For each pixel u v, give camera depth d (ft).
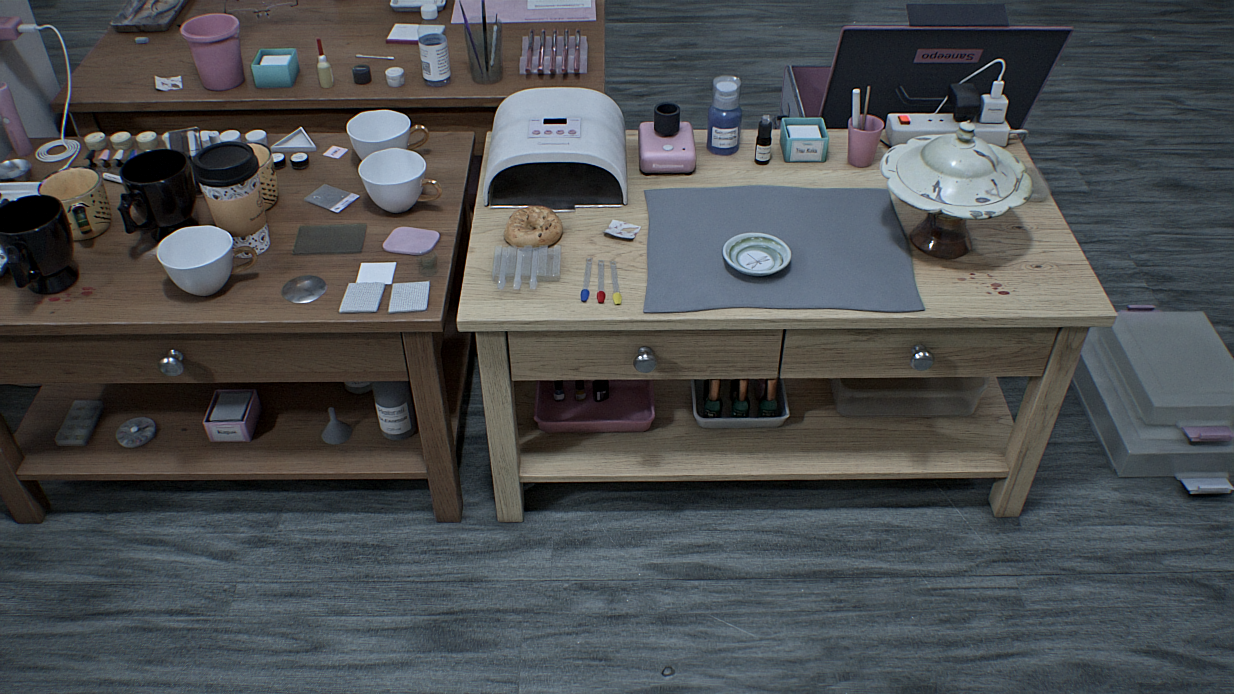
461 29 6.944
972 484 5.973
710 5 10.699
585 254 5.111
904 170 4.922
